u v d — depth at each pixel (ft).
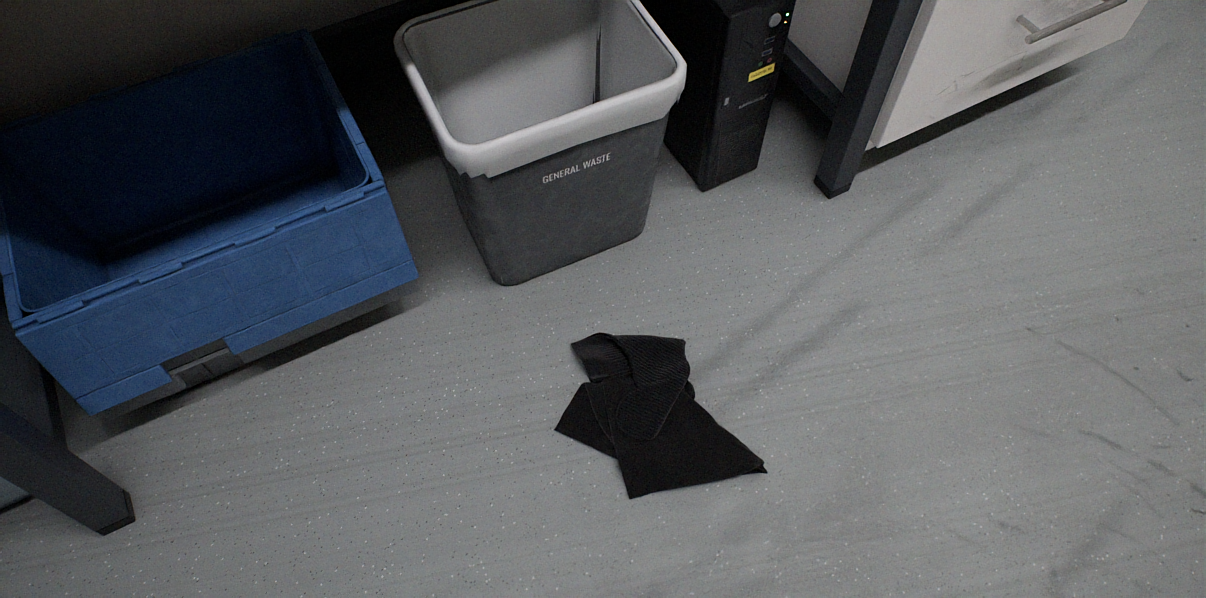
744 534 3.237
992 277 3.880
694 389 3.574
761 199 4.135
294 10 4.113
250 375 3.616
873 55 3.390
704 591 3.122
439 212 4.097
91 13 3.649
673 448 3.379
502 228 3.419
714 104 3.647
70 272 3.291
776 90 4.544
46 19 3.576
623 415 3.460
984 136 4.357
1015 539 3.225
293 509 3.295
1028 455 3.409
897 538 3.228
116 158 3.482
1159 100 4.494
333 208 3.002
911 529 3.246
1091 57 4.676
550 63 3.717
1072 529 3.245
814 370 3.621
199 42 3.996
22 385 3.046
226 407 3.534
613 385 3.540
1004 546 3.210
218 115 3.567
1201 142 4.330
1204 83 4.562
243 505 3.304
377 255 3.217
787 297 3.824
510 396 3.558
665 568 3.168
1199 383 3.583
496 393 3.566
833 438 3.451
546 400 3.547
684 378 3.484
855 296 3.826
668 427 3.448
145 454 3.421
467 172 3.030
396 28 4.222
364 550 3.207
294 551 3.206
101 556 3.197
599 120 3.064
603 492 3.329
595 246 3.879
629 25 3.424
